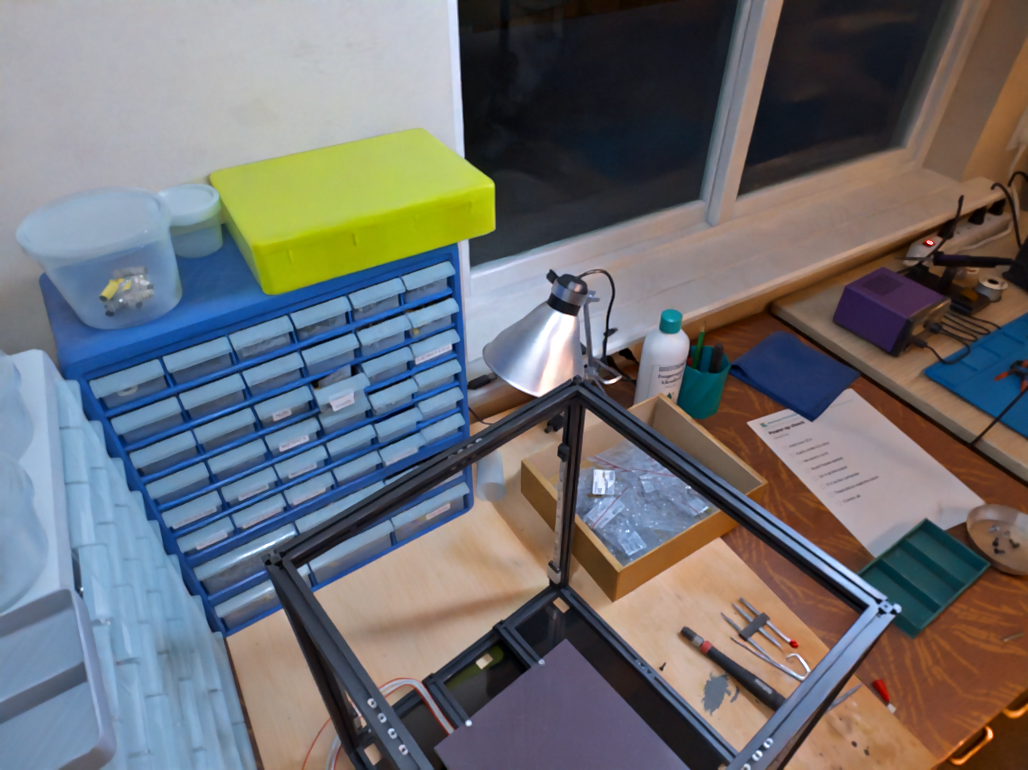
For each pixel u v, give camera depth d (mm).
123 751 314
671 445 558
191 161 651
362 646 795
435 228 627
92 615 359
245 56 623
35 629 322
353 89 690
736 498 522
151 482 666
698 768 689
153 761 352
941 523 943
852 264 1432
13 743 284
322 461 743
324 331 641
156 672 427
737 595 846
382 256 615
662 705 736
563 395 603
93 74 573
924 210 1363
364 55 677
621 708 700
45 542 360
